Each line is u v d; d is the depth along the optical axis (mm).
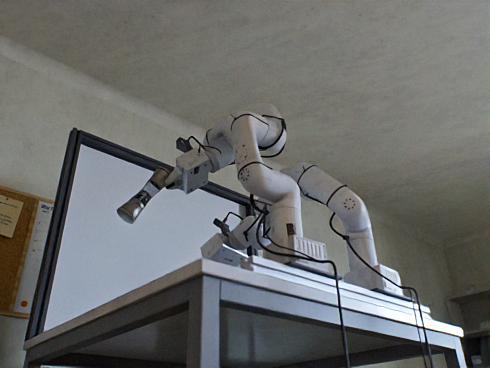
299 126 3222
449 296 4818
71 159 1730
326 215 3915
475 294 4522
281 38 2514
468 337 4588
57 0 2264
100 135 2694
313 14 2378
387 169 3765
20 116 2404
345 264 3809
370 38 2530
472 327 4650
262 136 1257
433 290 4639
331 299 1008
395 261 4371
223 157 1461
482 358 4276
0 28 2405
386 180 3925
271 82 2820
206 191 2188
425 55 2653
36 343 1312
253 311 889
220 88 2856
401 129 3283
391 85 2871
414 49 2610
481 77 2828
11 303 1997
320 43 2553
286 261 1012
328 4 2326
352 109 3071
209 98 2937
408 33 2506
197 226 2066
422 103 3033
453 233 4981
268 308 881
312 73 2760
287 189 1150
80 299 1572
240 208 2308
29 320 1428
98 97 2797
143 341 1315
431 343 1243
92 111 2726
